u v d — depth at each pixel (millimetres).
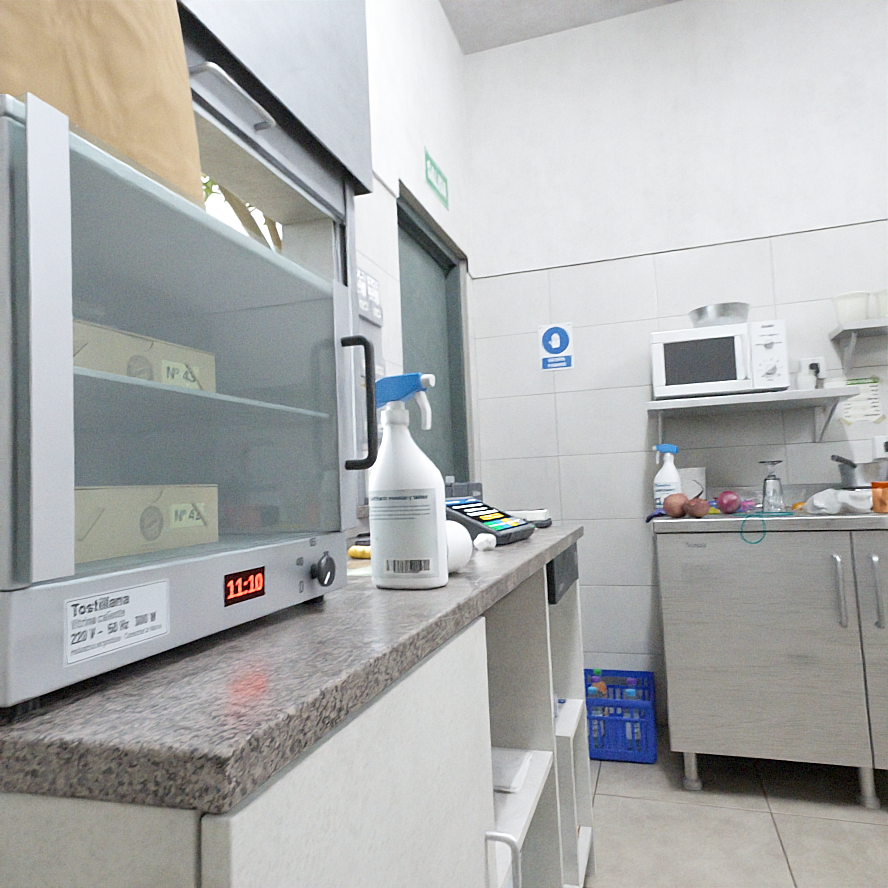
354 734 463
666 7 2945
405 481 813
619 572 2895
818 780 2276
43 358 392
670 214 2895
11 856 368
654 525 2216
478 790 737
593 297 2985
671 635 2201
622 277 2952
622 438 2918
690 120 2891
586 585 2935
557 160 3054
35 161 396
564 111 3056
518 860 740
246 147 1375
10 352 388
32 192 393
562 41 3075
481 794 747
